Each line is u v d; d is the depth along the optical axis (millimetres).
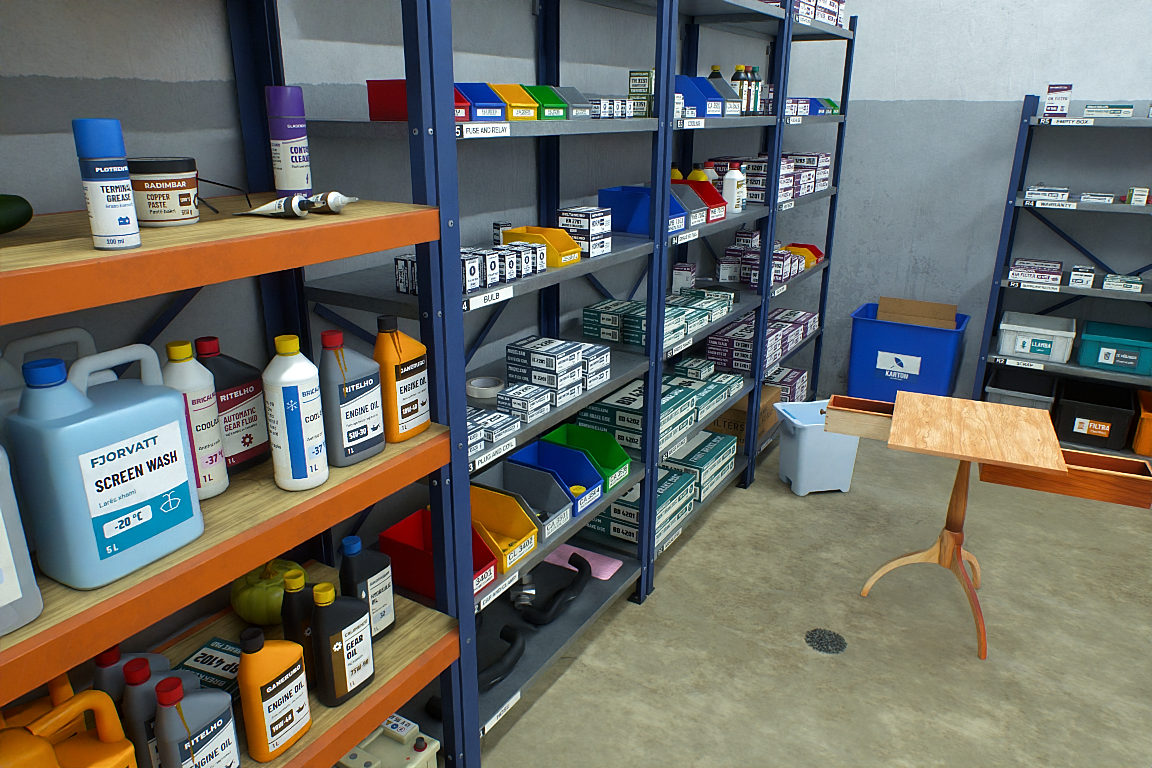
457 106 1534
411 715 2011
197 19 1473
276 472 1290
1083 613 2675
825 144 4267
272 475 1343
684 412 2796
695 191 2689
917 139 4030
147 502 1060
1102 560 2990
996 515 3316
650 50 2956
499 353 2470
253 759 1330
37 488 996
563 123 1822
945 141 3968
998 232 3954
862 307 4216
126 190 965
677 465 3109
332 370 1320
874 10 3975
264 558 1175
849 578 2864
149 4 1395
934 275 4160
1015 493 3508
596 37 2629
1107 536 3159
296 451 1265
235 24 1521
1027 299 3966
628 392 2819
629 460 2471
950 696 2292
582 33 2555
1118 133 3600
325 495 1276
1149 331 3659
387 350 1419
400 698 1512
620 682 2338
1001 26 3720
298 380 1233
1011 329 3693
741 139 3885
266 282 1681
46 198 1309
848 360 4514
